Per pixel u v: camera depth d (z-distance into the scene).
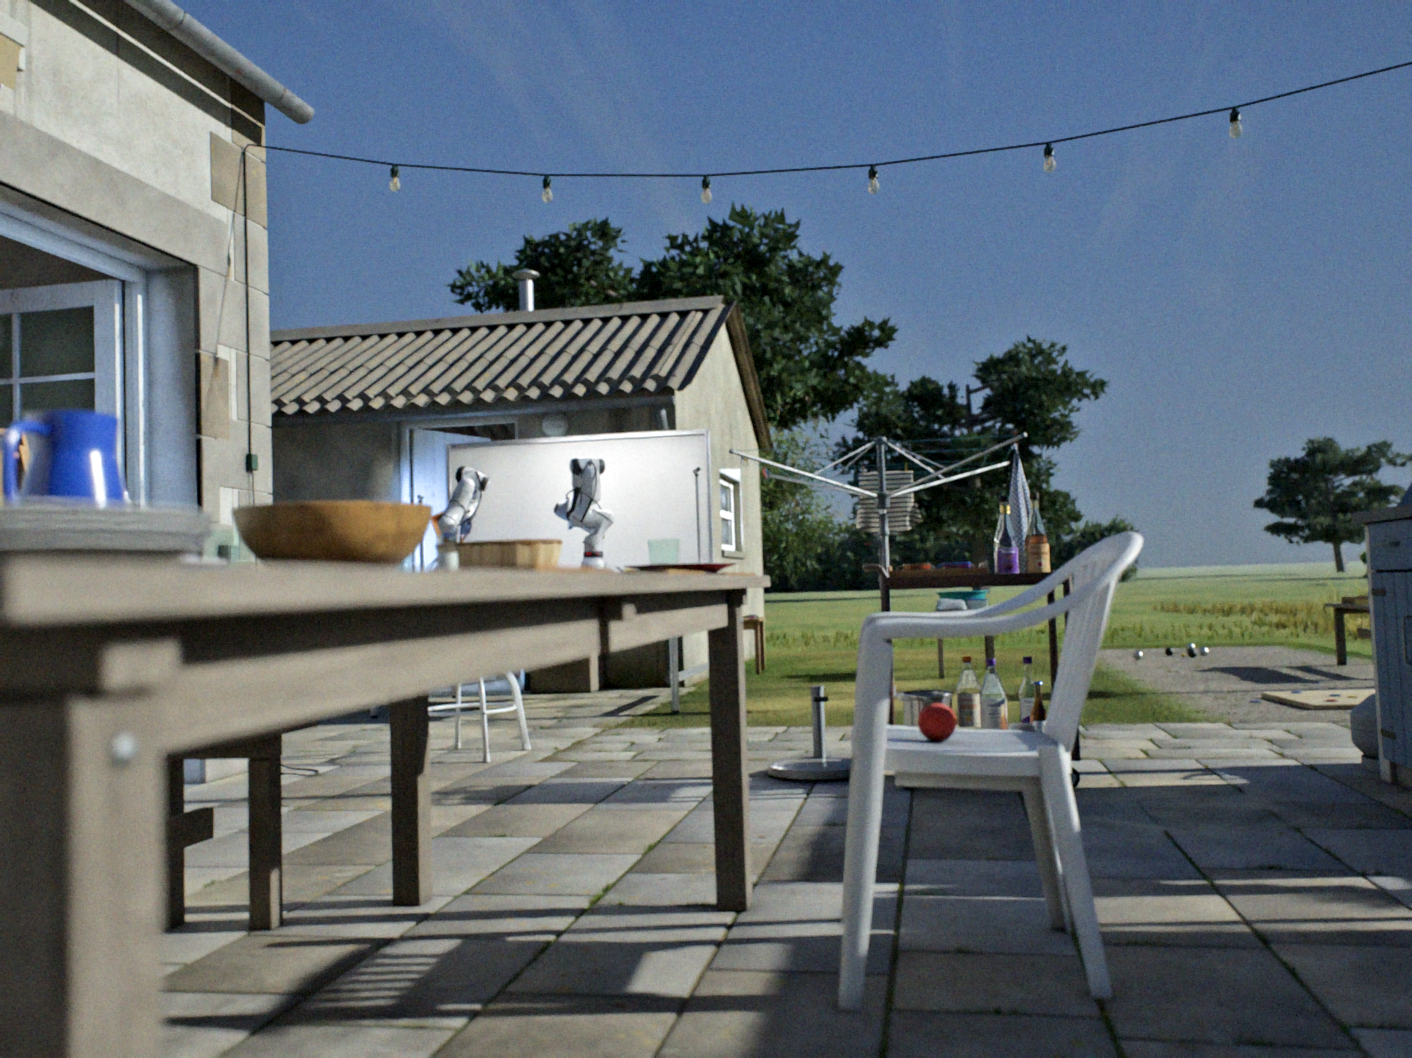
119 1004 0.653
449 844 3.508
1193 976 2.165
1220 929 2.442
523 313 11.231
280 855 2.707
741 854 2.684
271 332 11.706
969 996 2.093
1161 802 3.798
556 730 6.294
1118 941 2.380
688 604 2.290
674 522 8.271
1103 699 6.938
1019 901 2.691
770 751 5.229
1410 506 3.654
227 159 5.203
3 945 0.631
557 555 2.347
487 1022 2.044
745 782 2.715
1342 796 3.816
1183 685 7.669
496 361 9.841
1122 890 2.760
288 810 4.153
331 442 9.329
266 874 2.669
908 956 2.323
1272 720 5.769
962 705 4.364
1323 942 2.345
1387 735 3.954
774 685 8.648
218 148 5.140
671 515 8.277
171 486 4.949
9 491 1.249
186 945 2.575
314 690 0.911
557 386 8.977
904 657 11.222
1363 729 4.246
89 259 4.670
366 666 0.995
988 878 2.904
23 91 4.056
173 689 0.745
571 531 8.402
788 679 9.145
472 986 2.233
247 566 0.698
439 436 9.646
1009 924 2.516
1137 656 10.040
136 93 4.632
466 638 1.207
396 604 1.057
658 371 9.067
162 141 4.774
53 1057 0.622
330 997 2.203
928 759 2.142
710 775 4.619
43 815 0.630
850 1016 2.014
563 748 5.567
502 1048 1.926
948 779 2.176
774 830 3.547
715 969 2.292
